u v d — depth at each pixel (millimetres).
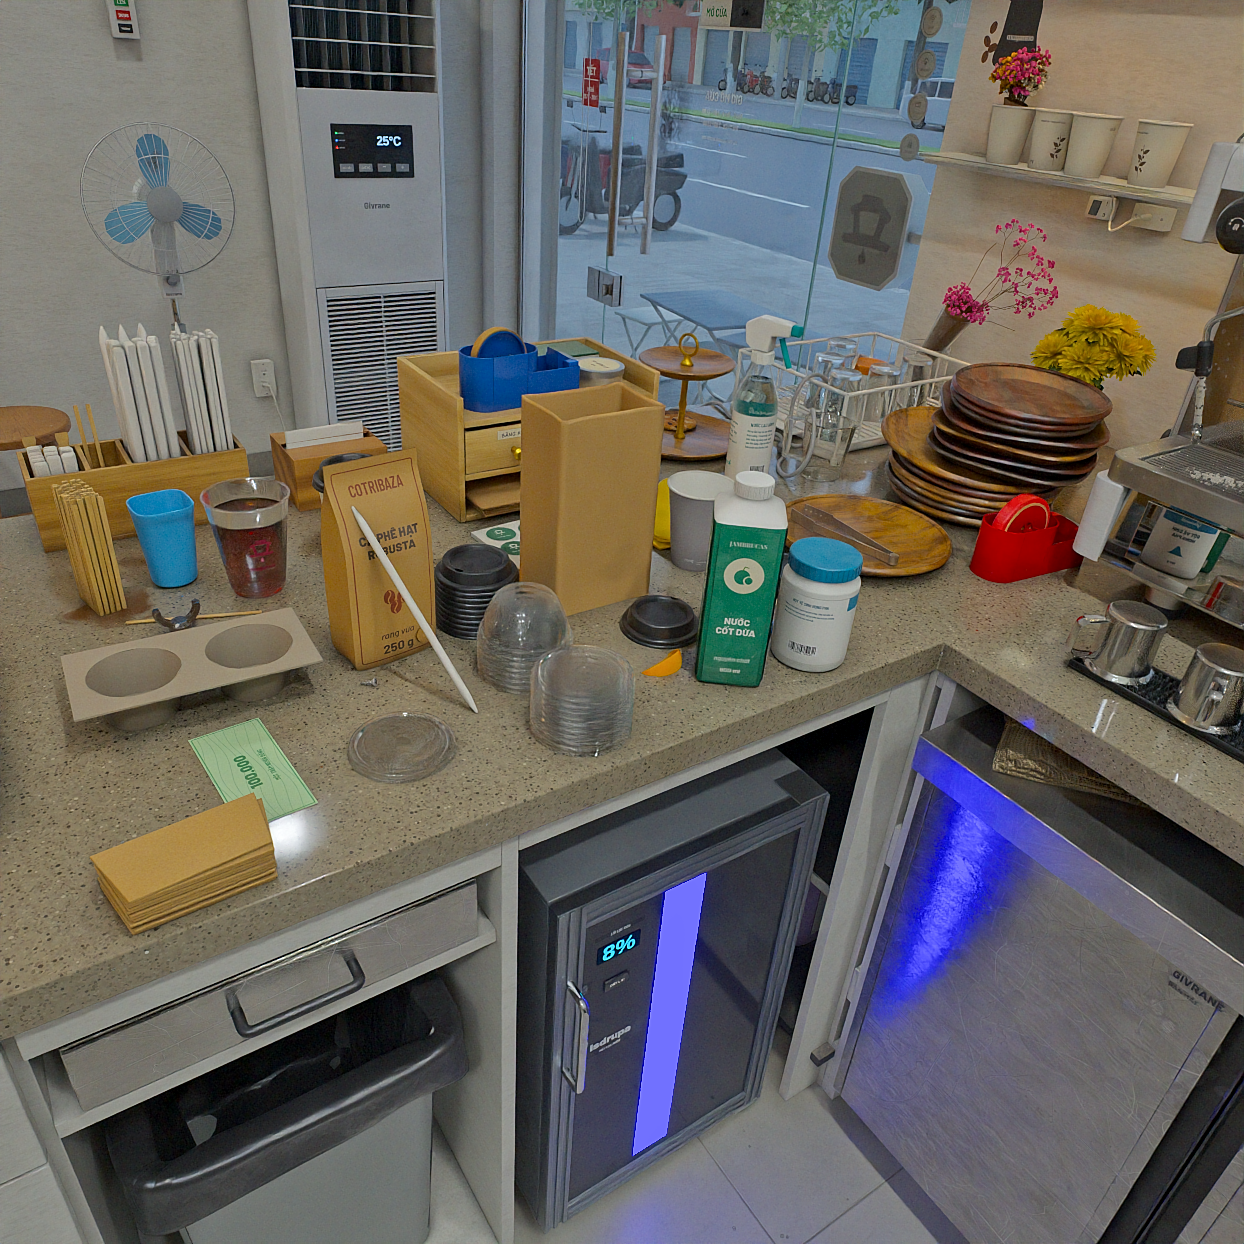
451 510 1331
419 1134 1114
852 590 1012
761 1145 1520
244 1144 916
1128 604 1069
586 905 1039
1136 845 1000
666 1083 1354
